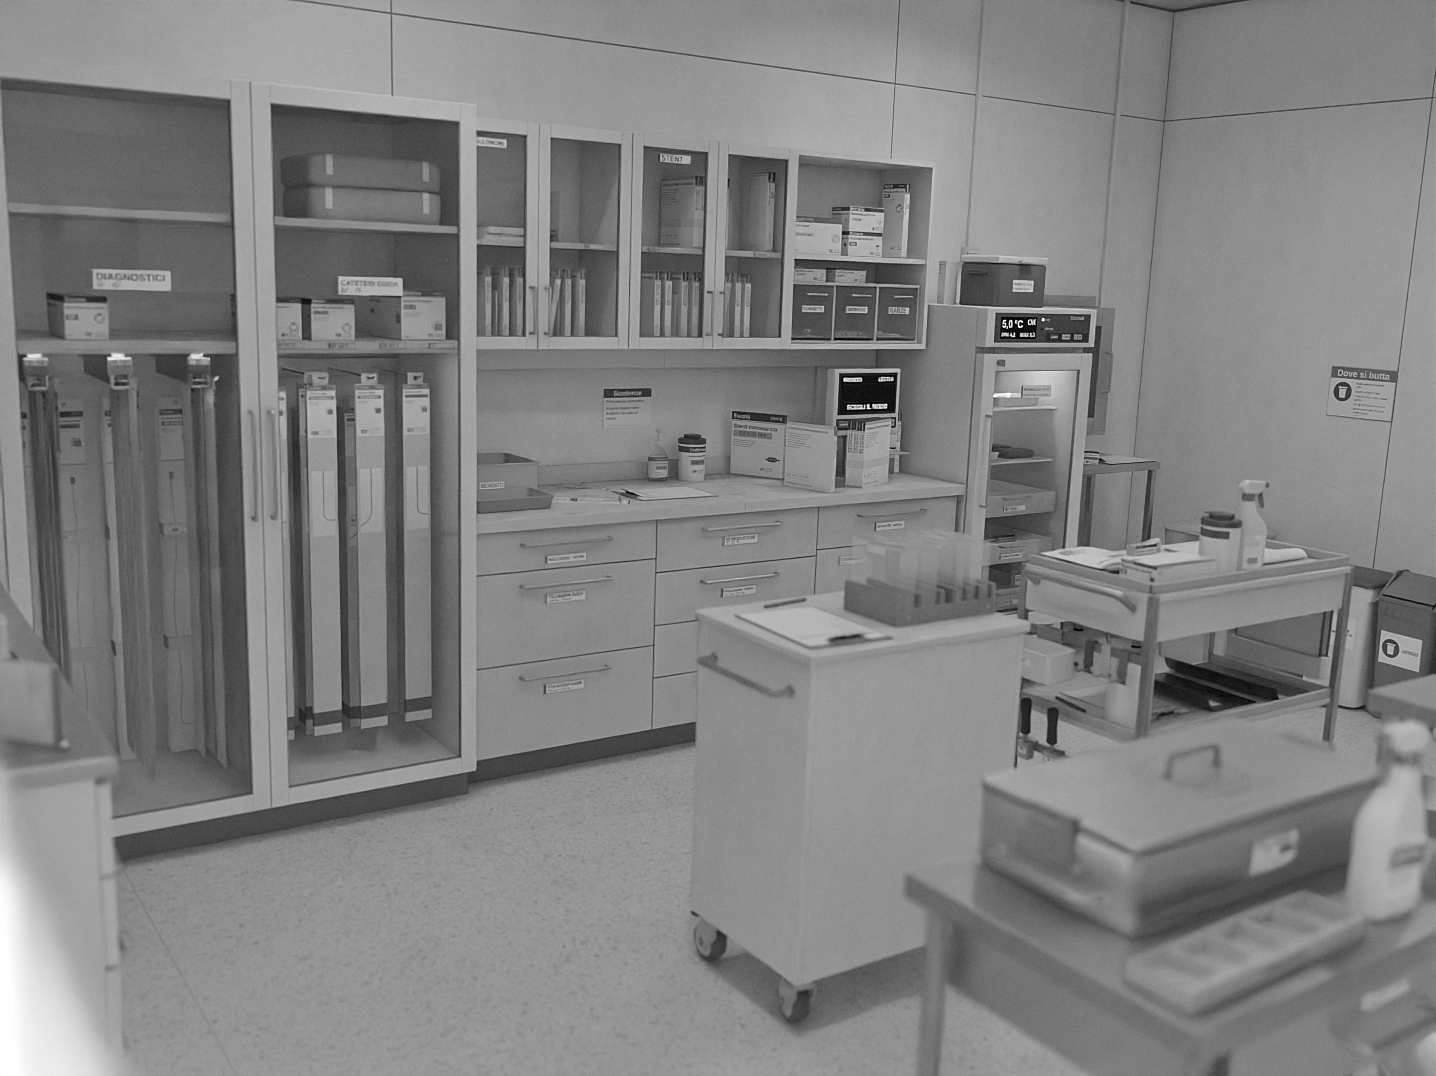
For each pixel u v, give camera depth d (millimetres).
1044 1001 1839
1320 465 6106
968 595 3285
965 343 5409
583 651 4637
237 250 3709
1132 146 6558
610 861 4000
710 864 3325
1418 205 5653
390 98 3868
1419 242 5660
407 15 4533
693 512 4759
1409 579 5548
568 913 3667
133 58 4100
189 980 3261
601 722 4727
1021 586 3957
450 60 4638
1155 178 6687
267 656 3952
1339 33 5876
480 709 4457
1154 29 6502
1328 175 5968
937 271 6011
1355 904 1866
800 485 5218
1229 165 6369
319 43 4391
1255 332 6324
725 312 4931
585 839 4148
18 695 2226
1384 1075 2402
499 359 4871
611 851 4069
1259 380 6326
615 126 5023
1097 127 6404
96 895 2215
